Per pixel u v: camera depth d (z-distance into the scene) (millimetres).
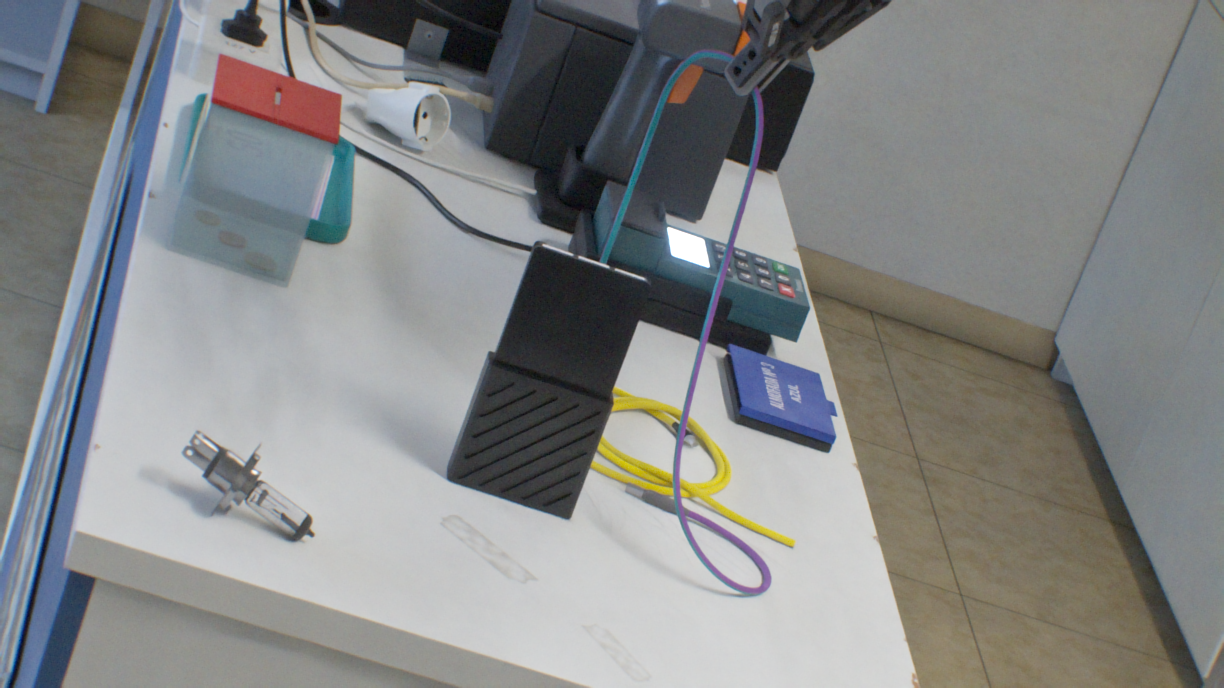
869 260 5590
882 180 5534
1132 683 4621
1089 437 5463
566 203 2558
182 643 1857
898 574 4656
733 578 2086
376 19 2782
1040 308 5648
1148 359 5161
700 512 2159
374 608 1867
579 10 2592
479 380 2044
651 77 2524
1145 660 4712
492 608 1923
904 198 5550
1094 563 4971
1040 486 5176
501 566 1977
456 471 2053
